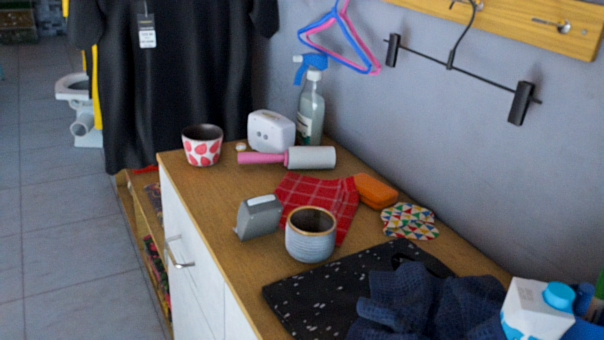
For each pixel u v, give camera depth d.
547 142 0.674
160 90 1.253
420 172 0.931
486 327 0.559
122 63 1.170
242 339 0.694
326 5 1.124
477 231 0.824
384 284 0.691
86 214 2.262
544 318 0.505
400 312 0.594
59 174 2.572
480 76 0.701
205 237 0.798
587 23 0.580
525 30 0.658
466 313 0.606
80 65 4.311
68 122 3.184
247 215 0.748
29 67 4.164
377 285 0.687
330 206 0.904
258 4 1.270
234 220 0.848
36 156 2.732
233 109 1.394
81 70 4.185
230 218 0.853
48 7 5.031
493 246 0.797
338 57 1.045
